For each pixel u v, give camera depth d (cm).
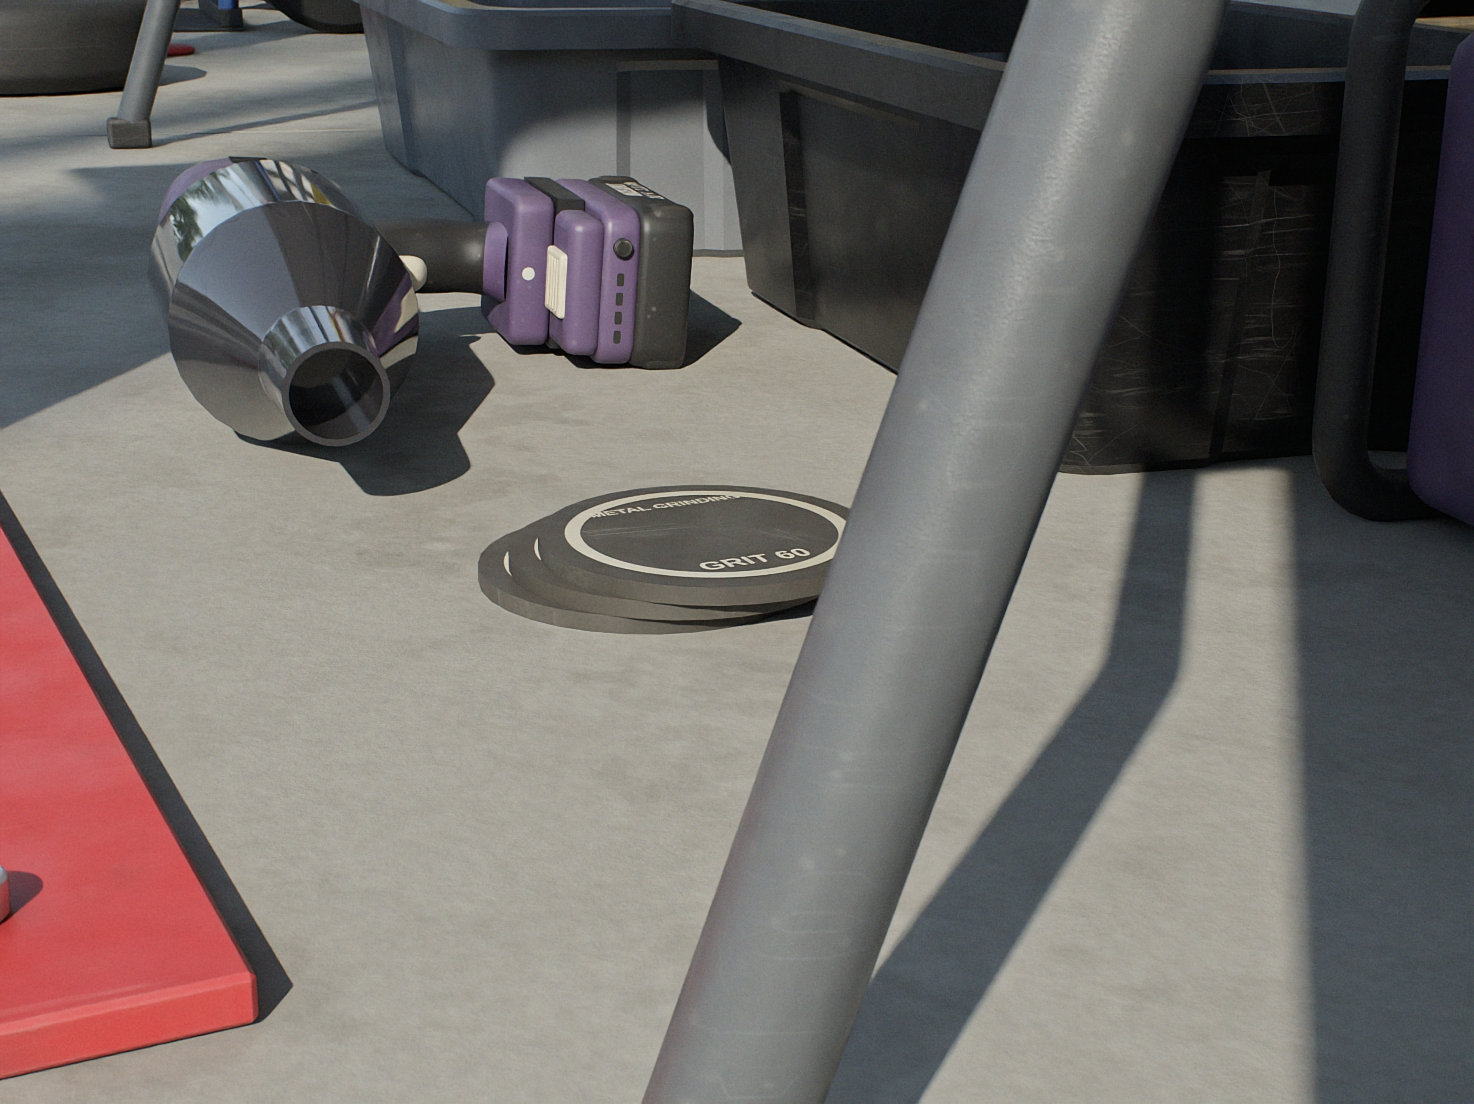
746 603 66.4
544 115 123.0
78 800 51.8
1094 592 71.7
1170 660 65.7
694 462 86.4
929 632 28.5
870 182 98.4
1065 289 27.6
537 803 55.2
